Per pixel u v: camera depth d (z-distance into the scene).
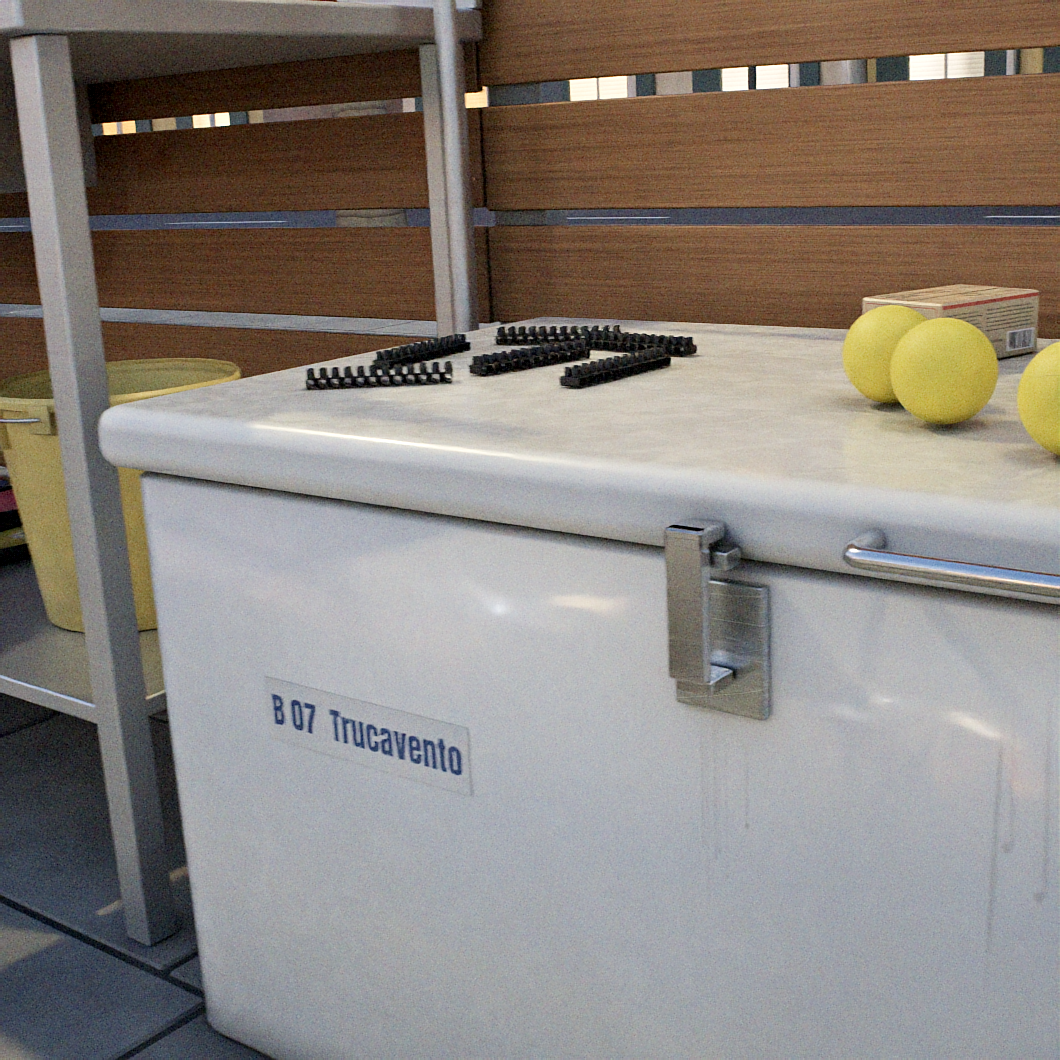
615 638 0.904
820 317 1.495
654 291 1.608
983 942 0.798
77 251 1.268
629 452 0.889
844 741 0.823
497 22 1.649
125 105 2.062
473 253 1.687
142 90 2.033
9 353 2.374
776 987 0.892
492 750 0.990
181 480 1.130
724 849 0.891
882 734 0.807
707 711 0.875
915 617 0.778
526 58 1.637
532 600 0.938
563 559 0.914
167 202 2.055
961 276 1.396
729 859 0.891
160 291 2.109
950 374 0.884
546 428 0.974
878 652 0.797
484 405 1.069
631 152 1.584
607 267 1.637
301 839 1.138
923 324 0.906
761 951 0.892
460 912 1.048
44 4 1.199
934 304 1.111
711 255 1.554
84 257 1.275
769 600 0.831
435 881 1.056
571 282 1.671
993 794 0.774
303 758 1.113
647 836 0.926
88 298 1.283
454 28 1.500
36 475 1.553
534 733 0.964
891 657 0.792
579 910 0.977
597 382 1.133
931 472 0.802
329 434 1.006
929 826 0.802
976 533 0.733
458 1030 1.080
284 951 1.187
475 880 1.030
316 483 1.014
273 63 1.871
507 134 1.677
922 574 0.709
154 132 2.039
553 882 0.985
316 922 1.152
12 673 1.494
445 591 0.982
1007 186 1.349
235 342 2.037
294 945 1.176
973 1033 0.815
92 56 1.520
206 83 1.953
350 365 1.298
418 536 0.985
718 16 1.484
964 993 0.813
